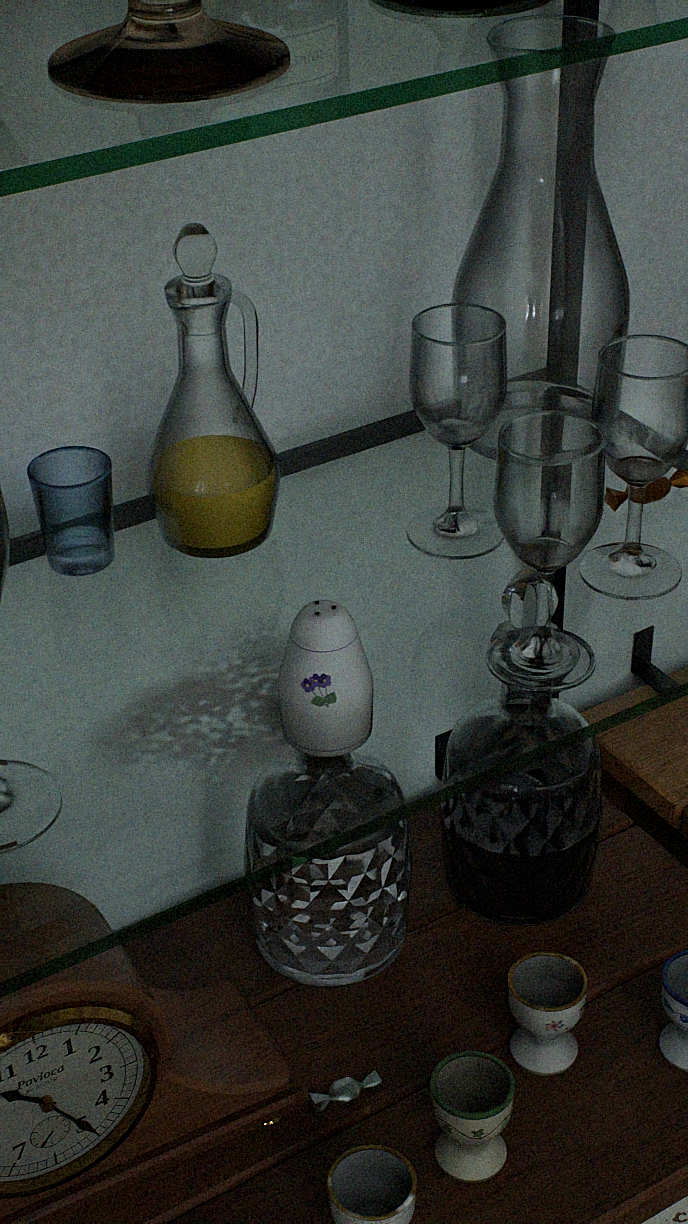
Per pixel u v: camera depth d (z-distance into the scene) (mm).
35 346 963
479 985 1146
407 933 1193
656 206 1166
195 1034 1055
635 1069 1086
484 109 1051
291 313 1046
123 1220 1003
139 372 1008
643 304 1204
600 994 1143
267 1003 1138
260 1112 1038
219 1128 1028
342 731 781
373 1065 1093
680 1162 1028
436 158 1049
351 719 780
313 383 1081
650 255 1185
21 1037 901
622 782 1316
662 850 1250
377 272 1066
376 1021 1123
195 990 1097
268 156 986
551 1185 1016
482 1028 1116
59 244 941
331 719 775
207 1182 1024
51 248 940
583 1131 1048
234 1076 1033
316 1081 1084
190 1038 1047
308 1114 1063
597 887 1220
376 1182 976
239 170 980
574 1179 1019
